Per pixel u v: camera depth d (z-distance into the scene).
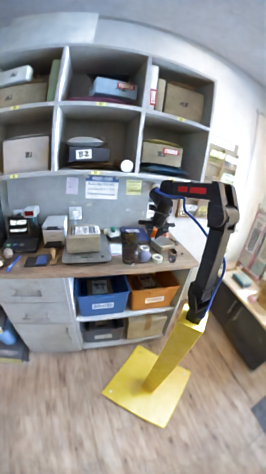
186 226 1.338
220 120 0.924
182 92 0.591
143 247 0.954
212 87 0.554
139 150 0.668
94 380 0.987
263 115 0.909
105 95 0.545
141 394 0.919
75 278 0.998
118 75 0.483
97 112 0.621
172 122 0.681
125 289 1.039
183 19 0.328
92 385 0.949
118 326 1.332
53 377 0.936
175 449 0.544
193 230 1.379
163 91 0.565
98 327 1.271
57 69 0.408
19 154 0.569
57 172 0.625
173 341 0.584
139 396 0.904
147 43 0.536
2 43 0.271
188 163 0.902
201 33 0.421
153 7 0.261
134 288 1.263
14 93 0.402
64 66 0.384
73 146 0.661
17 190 0.850
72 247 0.774
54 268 0.718
